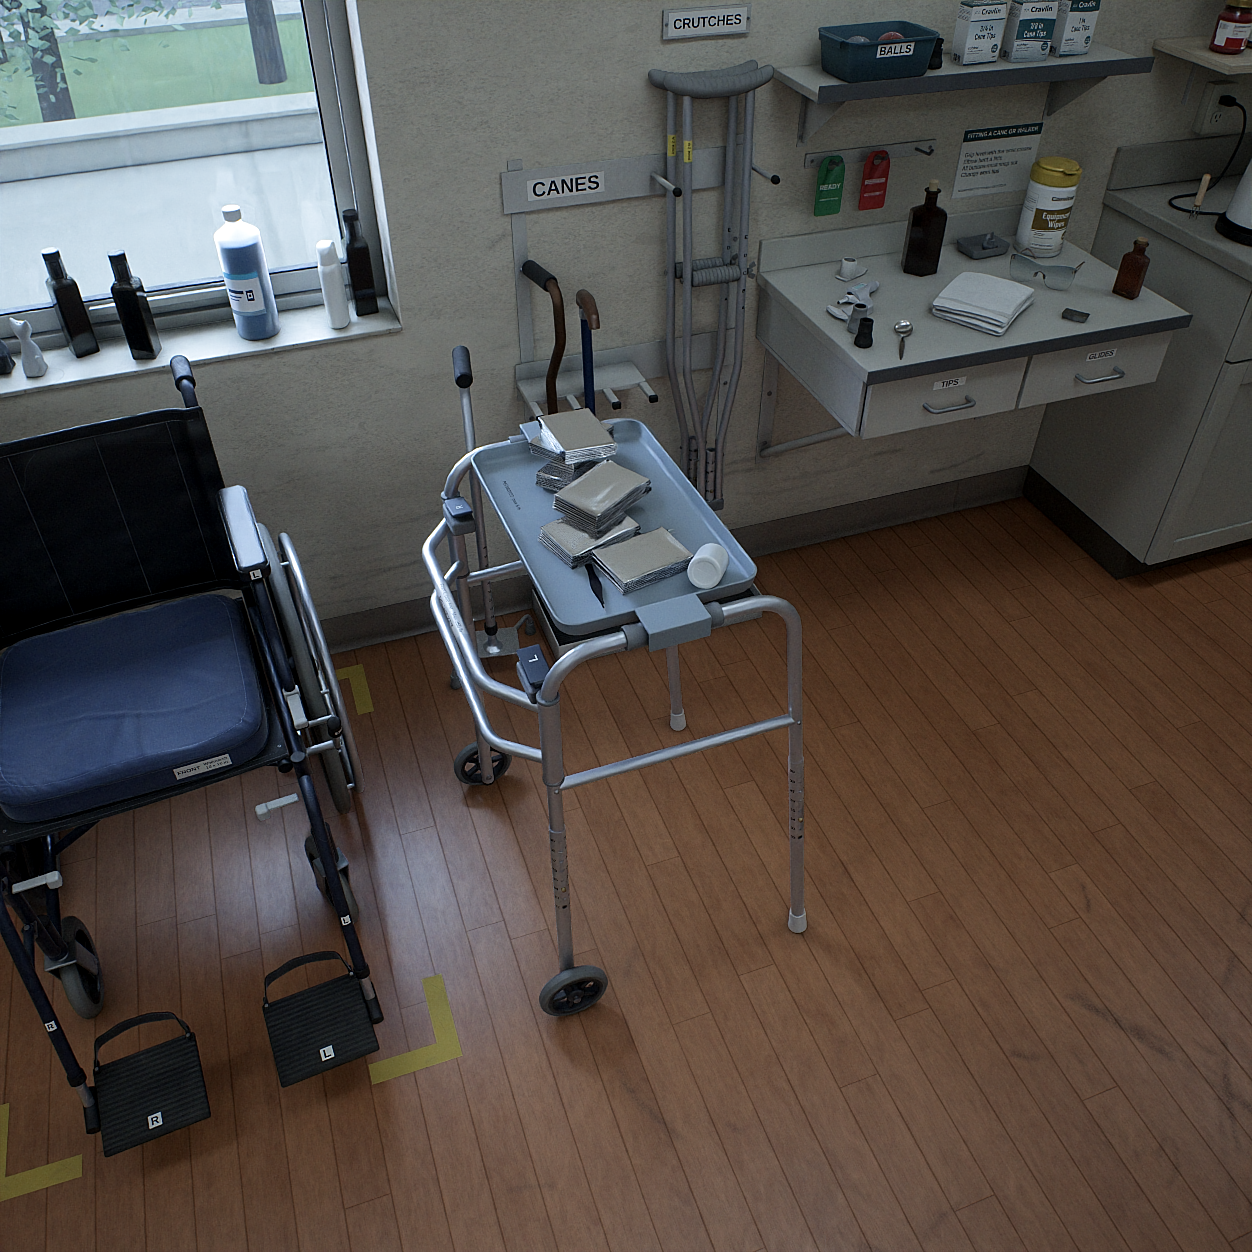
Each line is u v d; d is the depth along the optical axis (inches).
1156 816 88.11
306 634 94.00
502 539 102.24
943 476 117.41
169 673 69.76
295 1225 64.58
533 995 76.30
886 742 94.50
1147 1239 63.66
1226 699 98.30
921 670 101.37
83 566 73.50
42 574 72.56
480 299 85.97
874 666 101.81
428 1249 63.61
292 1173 66.92
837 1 80.22
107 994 76.20
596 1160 67.60
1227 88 95.64
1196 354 94.79
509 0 72.62
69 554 72.67
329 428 88.66
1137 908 81.43
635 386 91.41
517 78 76.10
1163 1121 69.09
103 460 70.30
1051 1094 70.58
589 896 82.58
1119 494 108.19
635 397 97.09
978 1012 75.11
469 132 77.37
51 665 70.10
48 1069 71.92
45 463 68.70
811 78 79.59
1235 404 95.83
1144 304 87.99
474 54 74.09
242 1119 69.49
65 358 81.27
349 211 81.62
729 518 110.53
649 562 58.78
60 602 74.15
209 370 82.03
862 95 77.75
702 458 97.73
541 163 80.62
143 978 77.19
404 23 71.34
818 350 86.50
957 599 109.22
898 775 91.63
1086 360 86.58
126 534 73.76
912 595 109.71
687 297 87.91
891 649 103.59
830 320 85.45
